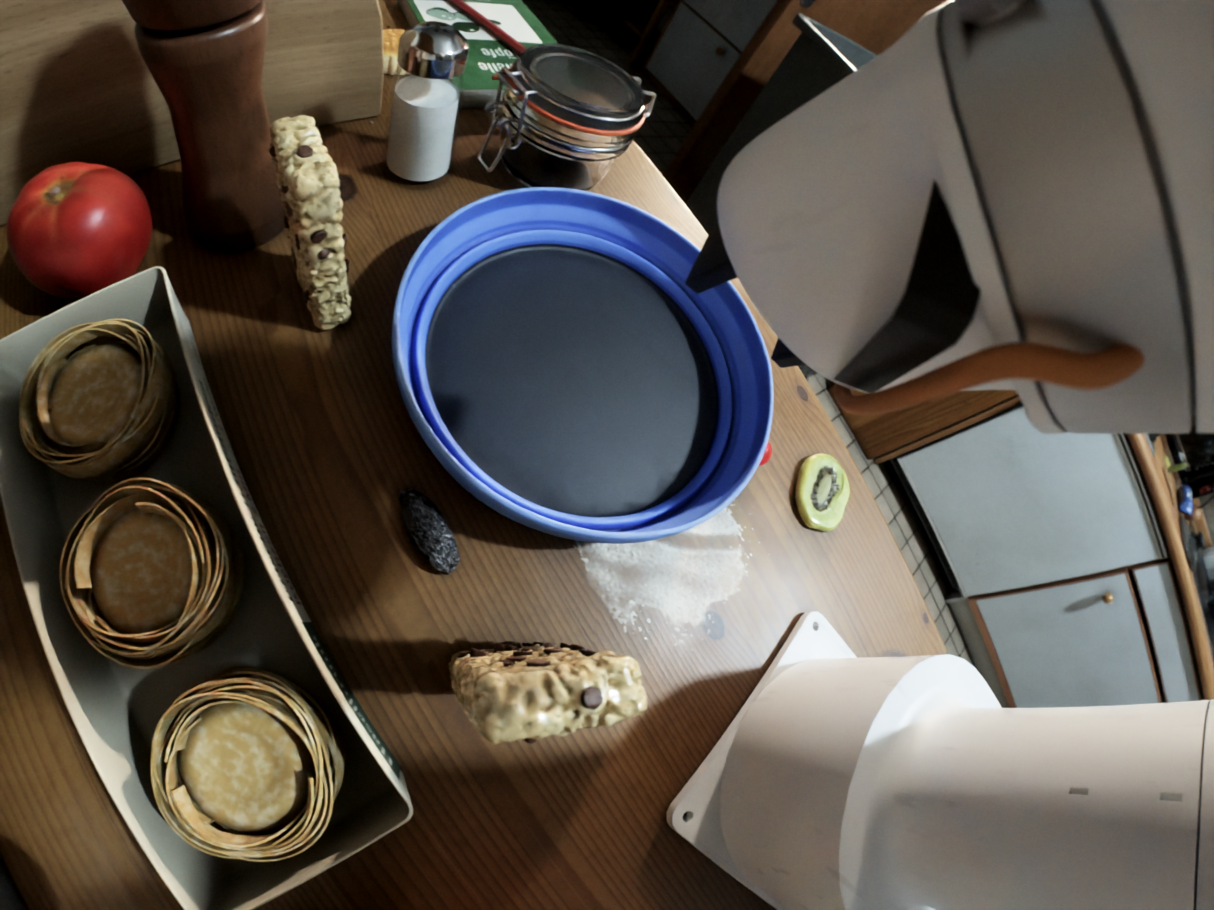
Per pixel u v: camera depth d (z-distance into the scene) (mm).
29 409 114
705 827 173
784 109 837
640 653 198
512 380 214
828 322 84
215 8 95
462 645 174
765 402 231
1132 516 879
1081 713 98
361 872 130
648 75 2033
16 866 77
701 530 229
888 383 85
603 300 250
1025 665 1266
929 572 1536
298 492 171
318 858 111
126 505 122
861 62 859
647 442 229
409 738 155
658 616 206
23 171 132
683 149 1378
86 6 98
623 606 202
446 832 146
